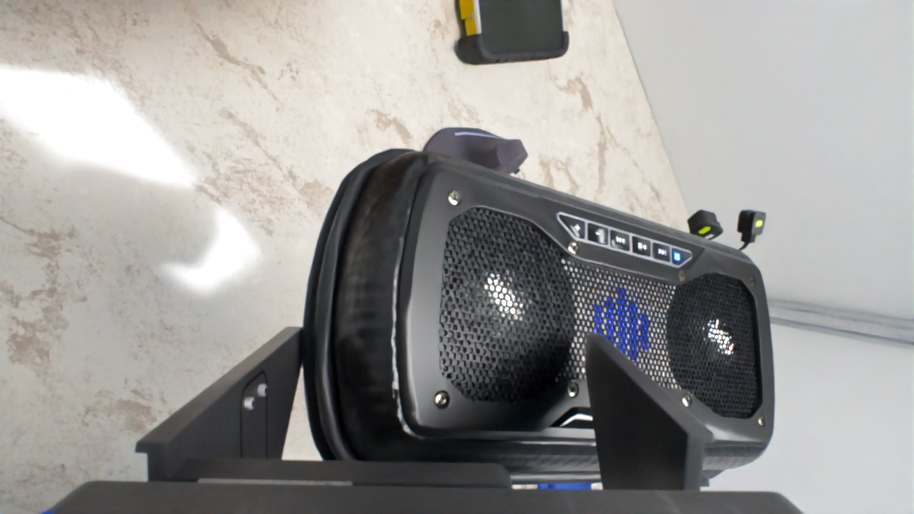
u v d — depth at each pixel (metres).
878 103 0.630
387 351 0.142
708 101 0.758
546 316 0.172
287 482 0.086
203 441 0.098
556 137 0.698
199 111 0.430
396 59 0.537
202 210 0.441
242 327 0.472
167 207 0.424
